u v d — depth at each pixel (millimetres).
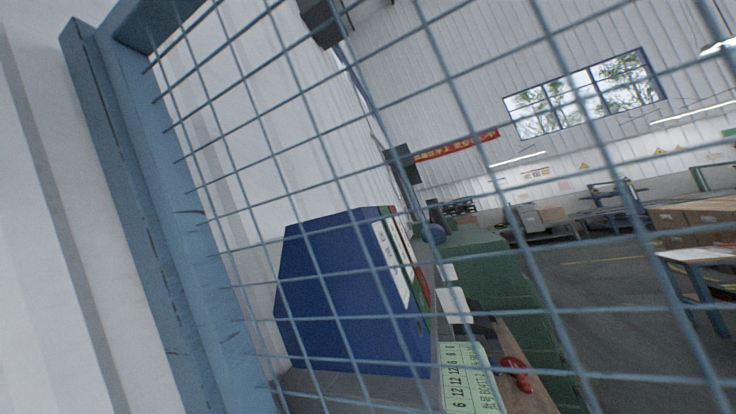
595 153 4073
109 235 211
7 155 166
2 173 161
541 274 2754
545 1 4135
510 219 106
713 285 1399
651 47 3686
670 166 3730
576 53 4045
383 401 225
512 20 4350
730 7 3339
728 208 1772
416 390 227
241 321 192
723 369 1144
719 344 1286
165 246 198
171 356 195
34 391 144
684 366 1205
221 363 185
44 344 150
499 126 106
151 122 203
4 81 179
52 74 218
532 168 4456
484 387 329
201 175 189
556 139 4280
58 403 146
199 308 189
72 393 153
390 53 5282
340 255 264
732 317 1454
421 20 112
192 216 204
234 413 185
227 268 306
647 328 1525
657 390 1116
